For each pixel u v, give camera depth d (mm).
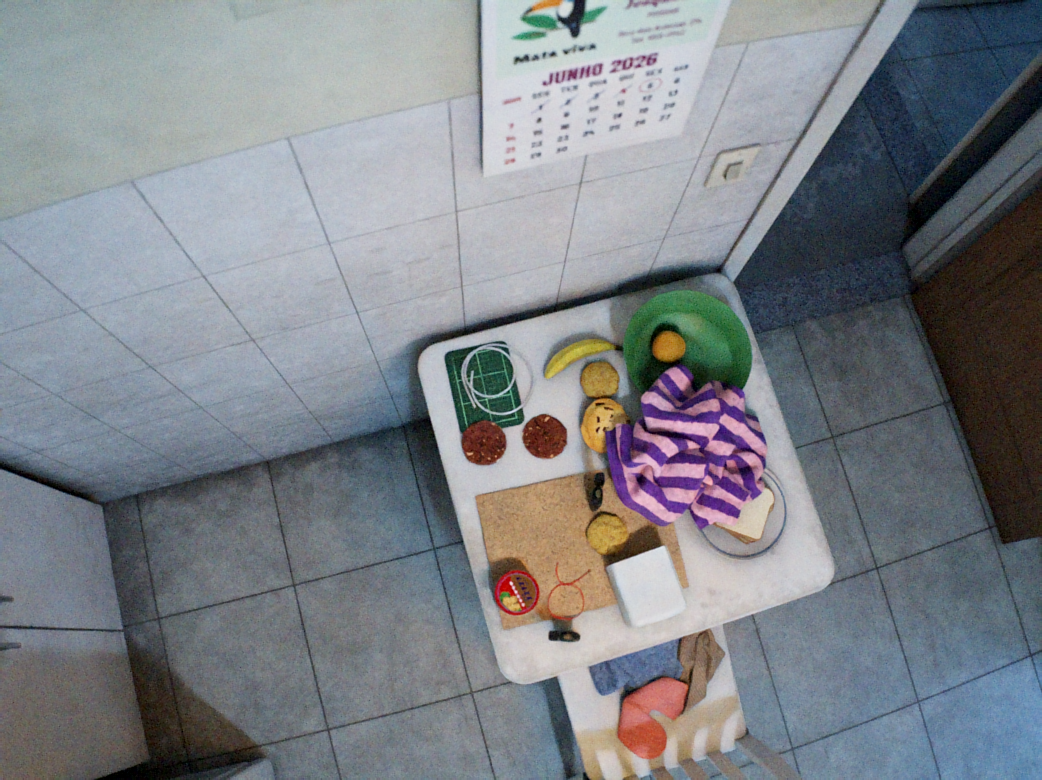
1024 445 2202
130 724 2040
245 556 2343
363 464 2421
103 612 2082
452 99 1031
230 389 1785
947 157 2432
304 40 853
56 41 738
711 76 1129
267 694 2245
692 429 1631
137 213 1063
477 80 1007
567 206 1404
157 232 1122
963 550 2396
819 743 2244
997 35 2911
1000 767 2228
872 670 2300
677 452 1642
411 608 2320
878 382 2527
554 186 1324
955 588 2366
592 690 1856
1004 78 2857
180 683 2244
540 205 1374
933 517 2420
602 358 1776
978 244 2189
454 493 1694
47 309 1223
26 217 988
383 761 2209
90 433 1791
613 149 1259
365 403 2151
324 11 821
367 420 2304
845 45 1127
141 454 2036
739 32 1042
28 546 1778
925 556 2389
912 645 2320
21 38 718
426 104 1027
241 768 1987
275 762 2198
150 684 2240
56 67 770
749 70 1136
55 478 2022
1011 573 2380
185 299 1335
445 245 1421
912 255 2591
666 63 1050
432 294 1605
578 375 1765
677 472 1629
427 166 1167
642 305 1712
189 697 2235
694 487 1609
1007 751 2240
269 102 935
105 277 1191
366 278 1458
